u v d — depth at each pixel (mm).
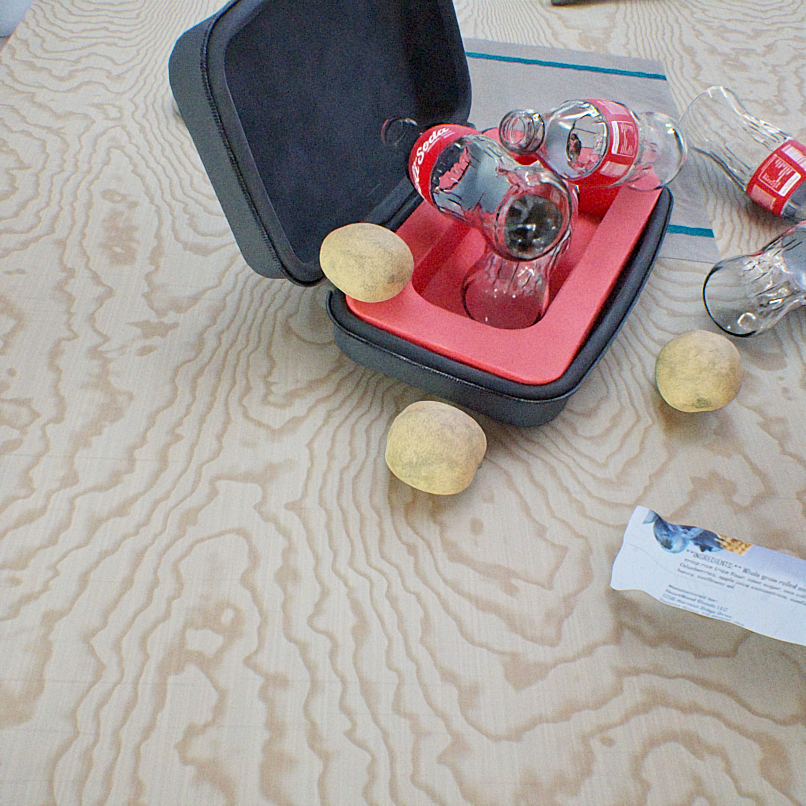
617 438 527
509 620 436
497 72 836
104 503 462
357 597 437
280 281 598
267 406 519
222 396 521
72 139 694
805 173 673
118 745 378
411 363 508
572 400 546
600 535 477
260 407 518
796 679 428
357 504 476
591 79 844
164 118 728
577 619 440
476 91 807
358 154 622
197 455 489
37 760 371
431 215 596
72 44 800
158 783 369
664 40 922
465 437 467
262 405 519
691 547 410
